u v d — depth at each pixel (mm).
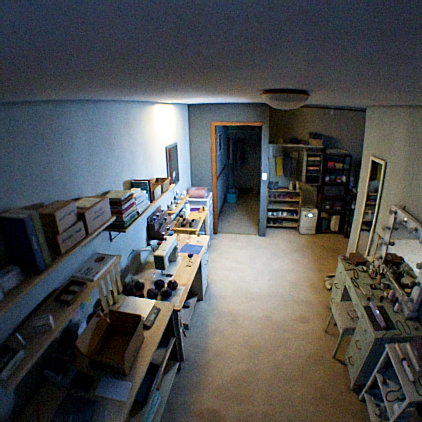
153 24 369
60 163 1498
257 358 2394
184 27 396
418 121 1857
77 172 1677
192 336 2714
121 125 2234
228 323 2893
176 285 2326
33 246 1063
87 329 1466
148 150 2870
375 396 1674
